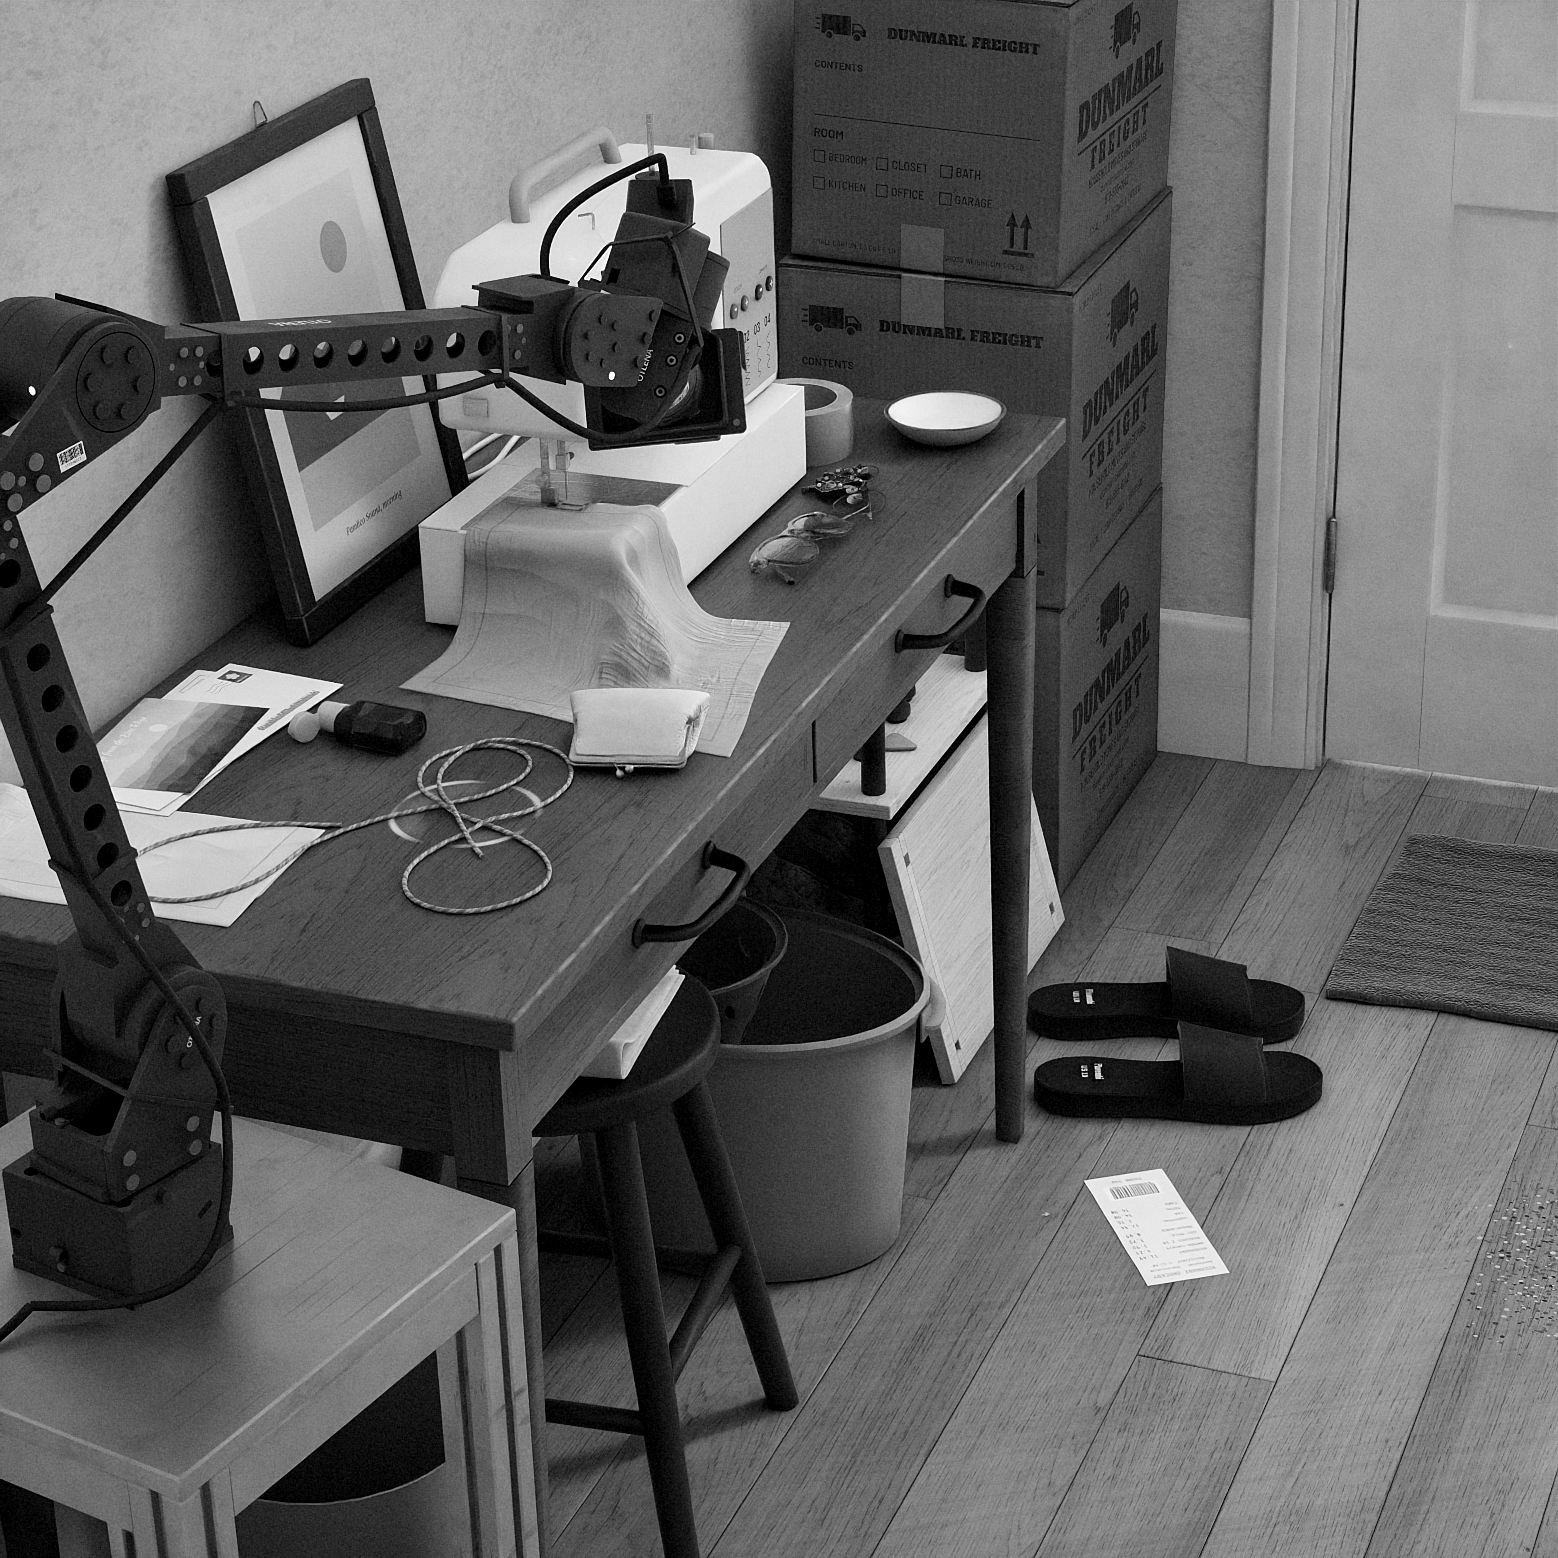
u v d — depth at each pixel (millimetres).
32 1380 1955
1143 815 4119
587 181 2828
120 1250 2002
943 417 3156
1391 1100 3514
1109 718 4026
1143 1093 3487
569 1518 2935
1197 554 4167
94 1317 2009
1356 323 3975
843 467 3064
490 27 3083
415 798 2477
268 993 2245
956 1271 3256
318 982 2233
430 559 2731
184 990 1995
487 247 2668
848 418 3077
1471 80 3820
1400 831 4062
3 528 1829
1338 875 3965
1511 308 3910
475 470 3083
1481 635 4077
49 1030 2367
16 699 1857
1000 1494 2949
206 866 2384
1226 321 4032
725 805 2480
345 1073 2286
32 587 1856
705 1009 2802
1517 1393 3059
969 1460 2993
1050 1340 3151
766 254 2936
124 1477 1893
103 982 1983
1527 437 3965
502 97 3124
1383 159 3884
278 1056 2301
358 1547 2547
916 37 3561
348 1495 2792
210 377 1917
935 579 2866
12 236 2430
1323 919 3870
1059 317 3626
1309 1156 3422
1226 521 4136
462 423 2677
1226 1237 3295
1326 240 3938
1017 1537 2896
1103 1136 3466
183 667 2702
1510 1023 3648
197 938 2293
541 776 2504
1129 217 3825
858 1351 3143
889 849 3471
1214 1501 2932
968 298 3653
